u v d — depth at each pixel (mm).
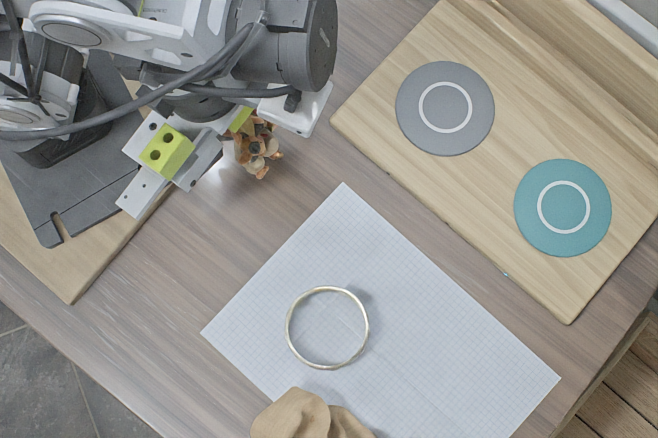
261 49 541
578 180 837
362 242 850
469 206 838
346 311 840
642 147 818
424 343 835
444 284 844
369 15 885
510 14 868
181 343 835
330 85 608
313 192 858
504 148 847
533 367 832
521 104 853
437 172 843
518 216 832
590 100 824
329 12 562
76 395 1574
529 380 830
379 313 839
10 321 1594
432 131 844
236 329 837
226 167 861
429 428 823
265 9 539
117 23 476
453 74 852
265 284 843
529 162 845
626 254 833
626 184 842
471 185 841
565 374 832
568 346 836
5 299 840
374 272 845
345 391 828
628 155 846
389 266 846
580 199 834
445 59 860
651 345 1470
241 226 852
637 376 1575
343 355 833
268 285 843
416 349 835
